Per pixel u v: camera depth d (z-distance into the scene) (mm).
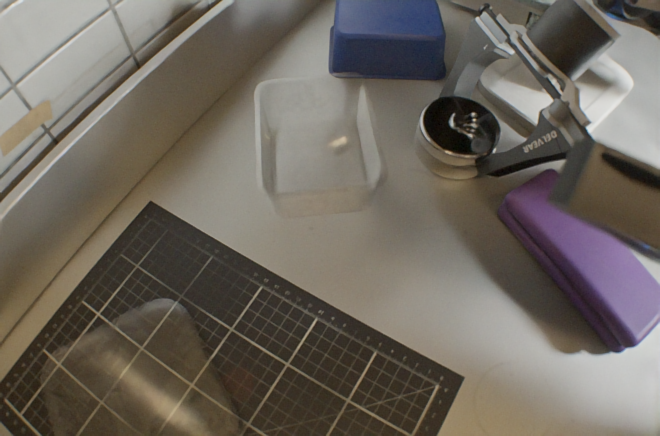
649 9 264
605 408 275
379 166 392
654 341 297
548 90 317
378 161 395
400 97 437
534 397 284
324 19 511
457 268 339
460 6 523
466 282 332
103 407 286
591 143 131
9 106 272
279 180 388
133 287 335
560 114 293
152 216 369
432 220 362
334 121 422
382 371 297
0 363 305
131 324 319
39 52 274
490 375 294
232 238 359
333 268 343
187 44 364
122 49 340
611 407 275
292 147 407
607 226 126
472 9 519
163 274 340
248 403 288
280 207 373
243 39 430
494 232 354
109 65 337
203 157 404
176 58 360
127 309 325
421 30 417
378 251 349
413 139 408
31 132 298
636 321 273
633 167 128
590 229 313
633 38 495
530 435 271
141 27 347
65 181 313
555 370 293
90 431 277
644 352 294
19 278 308
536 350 302
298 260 347
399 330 315
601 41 276
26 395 289
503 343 306
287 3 467
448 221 361
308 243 355
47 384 294
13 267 298
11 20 244
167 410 286
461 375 293
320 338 311
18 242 294
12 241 289
